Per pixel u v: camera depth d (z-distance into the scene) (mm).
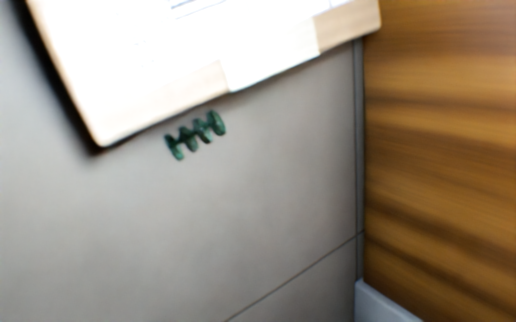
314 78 210
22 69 116
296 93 204
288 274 252
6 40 109
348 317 337
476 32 150
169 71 95
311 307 286
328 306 304
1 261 129
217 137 179
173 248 182
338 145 244
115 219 157
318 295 287
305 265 262
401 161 225
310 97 212
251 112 188
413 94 198
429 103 190
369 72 222
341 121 238
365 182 266
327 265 281
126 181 155
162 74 94
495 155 164
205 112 170
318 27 125
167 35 92
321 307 297
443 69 174
